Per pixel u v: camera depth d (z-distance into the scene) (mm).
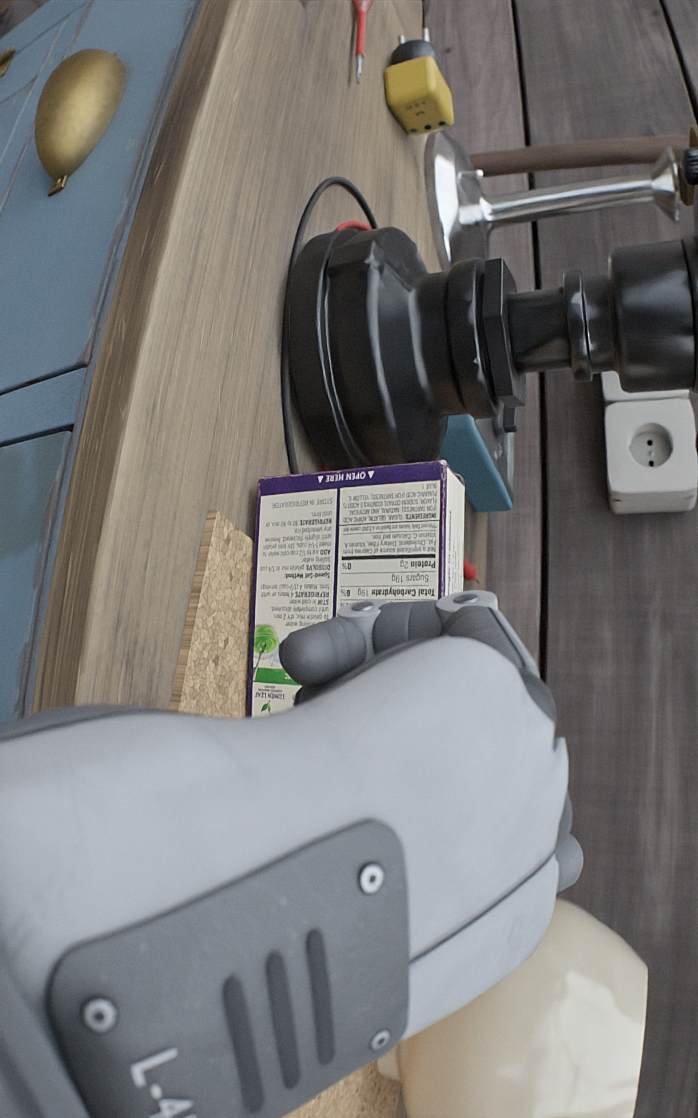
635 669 535
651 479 520
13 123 344
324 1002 64
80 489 182
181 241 202
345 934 64
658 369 227
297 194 276
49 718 69
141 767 62
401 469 210
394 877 67
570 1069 257
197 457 210
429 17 865
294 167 274
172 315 198
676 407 523
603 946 306
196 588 206
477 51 800
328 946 63
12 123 345
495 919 81
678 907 468
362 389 251
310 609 217
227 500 226
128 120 269
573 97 707
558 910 328
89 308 236
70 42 345
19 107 349
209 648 208
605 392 557
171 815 60
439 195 465
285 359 259
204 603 206
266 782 67
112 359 191
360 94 352
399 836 69
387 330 246
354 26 348
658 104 650
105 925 53
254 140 243
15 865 53
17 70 379
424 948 73
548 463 617
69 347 236
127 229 240
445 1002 79
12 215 299
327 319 251
